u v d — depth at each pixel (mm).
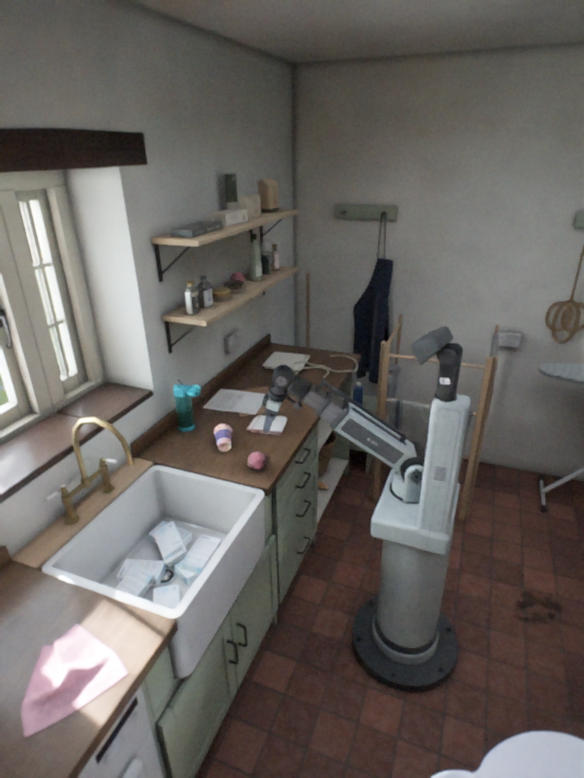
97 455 1862
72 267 1933
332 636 2317
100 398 2055
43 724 1100
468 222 2950
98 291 2011
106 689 1170
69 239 1898
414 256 3147
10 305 1703
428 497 1652
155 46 1819
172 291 2152
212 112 2231
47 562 1547
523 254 2915
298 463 2193
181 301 2229
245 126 2529
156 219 1976
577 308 2879
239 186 2565
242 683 2118
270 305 3179
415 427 2848
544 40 2365
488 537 2892
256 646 2088
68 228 1886
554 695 2059
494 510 3103
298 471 2270
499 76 2602
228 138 2392
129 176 1796
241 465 1990
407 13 1853
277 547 2165
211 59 2161
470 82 2659
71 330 2035
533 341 3101
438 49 2558
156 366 2126
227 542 1617
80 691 1166
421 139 2857
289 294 3463
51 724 1100
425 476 1625
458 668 2169
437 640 2185
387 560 1994
